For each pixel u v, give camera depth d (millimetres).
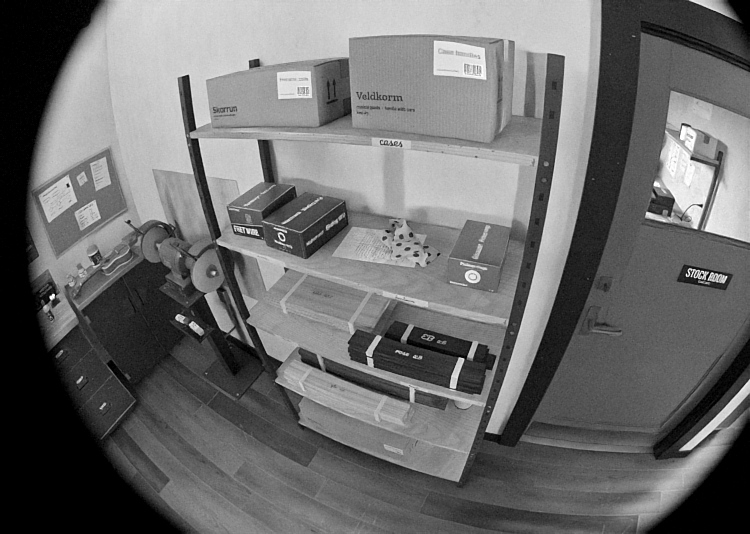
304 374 1419
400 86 630
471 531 1180
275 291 1315
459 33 815
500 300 808
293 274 1415
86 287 1447
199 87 1233
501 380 862
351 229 1102
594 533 1019
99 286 1476
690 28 533
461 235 914
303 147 1181
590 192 869
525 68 801
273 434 1681
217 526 1039
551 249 1022
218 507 1154
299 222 963
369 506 1328
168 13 1095
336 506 1312
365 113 690
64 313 1142
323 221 997
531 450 1594
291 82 711
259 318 1255
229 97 787
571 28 700
